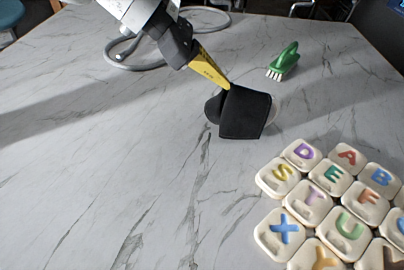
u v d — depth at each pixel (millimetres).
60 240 336
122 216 366
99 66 657
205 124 519
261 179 407
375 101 618
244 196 402
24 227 346
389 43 990
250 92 430
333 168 433
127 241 340
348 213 371
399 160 479
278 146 486
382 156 484
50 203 373
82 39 762
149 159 445
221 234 355
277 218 368
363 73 716
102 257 324
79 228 349
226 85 418
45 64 648
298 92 625
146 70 656
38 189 389
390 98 631
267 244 341
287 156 447
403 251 335
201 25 896
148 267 319
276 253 333
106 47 702
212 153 463
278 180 408
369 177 432
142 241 342
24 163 422
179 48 312
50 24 825
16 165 419
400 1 955
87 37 774
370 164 454
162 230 354
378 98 628
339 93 634
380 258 327
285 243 344
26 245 330
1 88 565
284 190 394
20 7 1367
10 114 506
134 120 515
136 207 377
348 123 550
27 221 352
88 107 536
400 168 465
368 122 557
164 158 448
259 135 481
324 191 395
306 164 434
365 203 384
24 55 674
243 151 472
